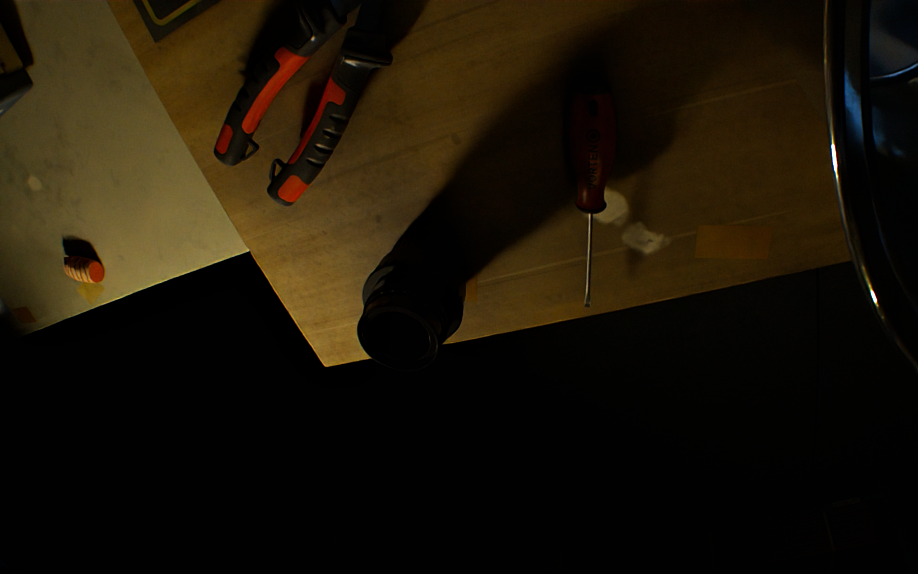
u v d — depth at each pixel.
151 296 1.609
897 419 1.397
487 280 0.382
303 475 2.037
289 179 0.327
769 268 0.338
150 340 1.738
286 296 0.423
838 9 0.074
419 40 0.293
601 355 1.440
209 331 1.651
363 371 1.628
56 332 1.834
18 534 3.012
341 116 0.305
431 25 0.287
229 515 2.391
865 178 0.092
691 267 0.348
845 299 1.207
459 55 0.295
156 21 0.302
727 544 1.581
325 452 1.915
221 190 0.374
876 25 0.236
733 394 1.444
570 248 0.356
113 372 1.899
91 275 0.498
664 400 1.498
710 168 0.307
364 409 1.731
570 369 1.486
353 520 2.175
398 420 1.734
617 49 0.278
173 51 0.316
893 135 0.215
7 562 2.880
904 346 0.109
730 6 0.252
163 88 0.333
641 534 1.727
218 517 2.432
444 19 0.284
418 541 2.185
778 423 1.481
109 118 0.408
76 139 0.426
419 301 0.315
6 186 0.472
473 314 0.402
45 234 0.502
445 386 1.605
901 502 1.613
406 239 0.363
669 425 1.552
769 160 0.296
